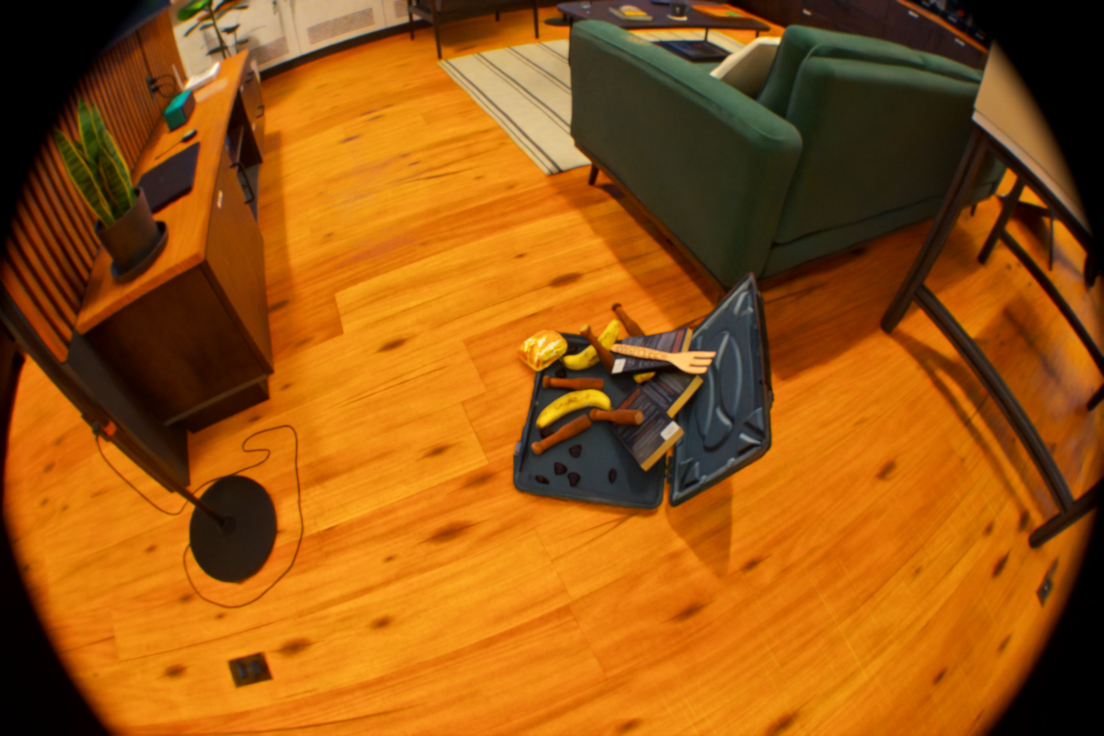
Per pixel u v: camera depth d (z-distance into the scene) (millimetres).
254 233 1333
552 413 1175
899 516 1031
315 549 1030
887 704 768
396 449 1174
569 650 918
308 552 1025
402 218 1660
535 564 1022
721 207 1054
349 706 832
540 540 1052
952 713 704
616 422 1154
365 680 869
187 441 1173
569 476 1111
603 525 1068
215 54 2386
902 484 1079
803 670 854
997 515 989
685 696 850
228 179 1126
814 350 1322
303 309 1436
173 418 1063
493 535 1058
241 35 2392
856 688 808
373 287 1474
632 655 907
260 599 952
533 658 909
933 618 867
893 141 968
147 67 1170
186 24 2127
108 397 800
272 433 1196
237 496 1067
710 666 883
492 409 1233
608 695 861
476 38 2832
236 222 1136
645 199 1330
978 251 1654
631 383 1259
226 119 1183
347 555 1025
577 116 1478
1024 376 1260
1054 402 1188
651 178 1263
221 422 1214
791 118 877
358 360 1322
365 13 2761
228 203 1086
